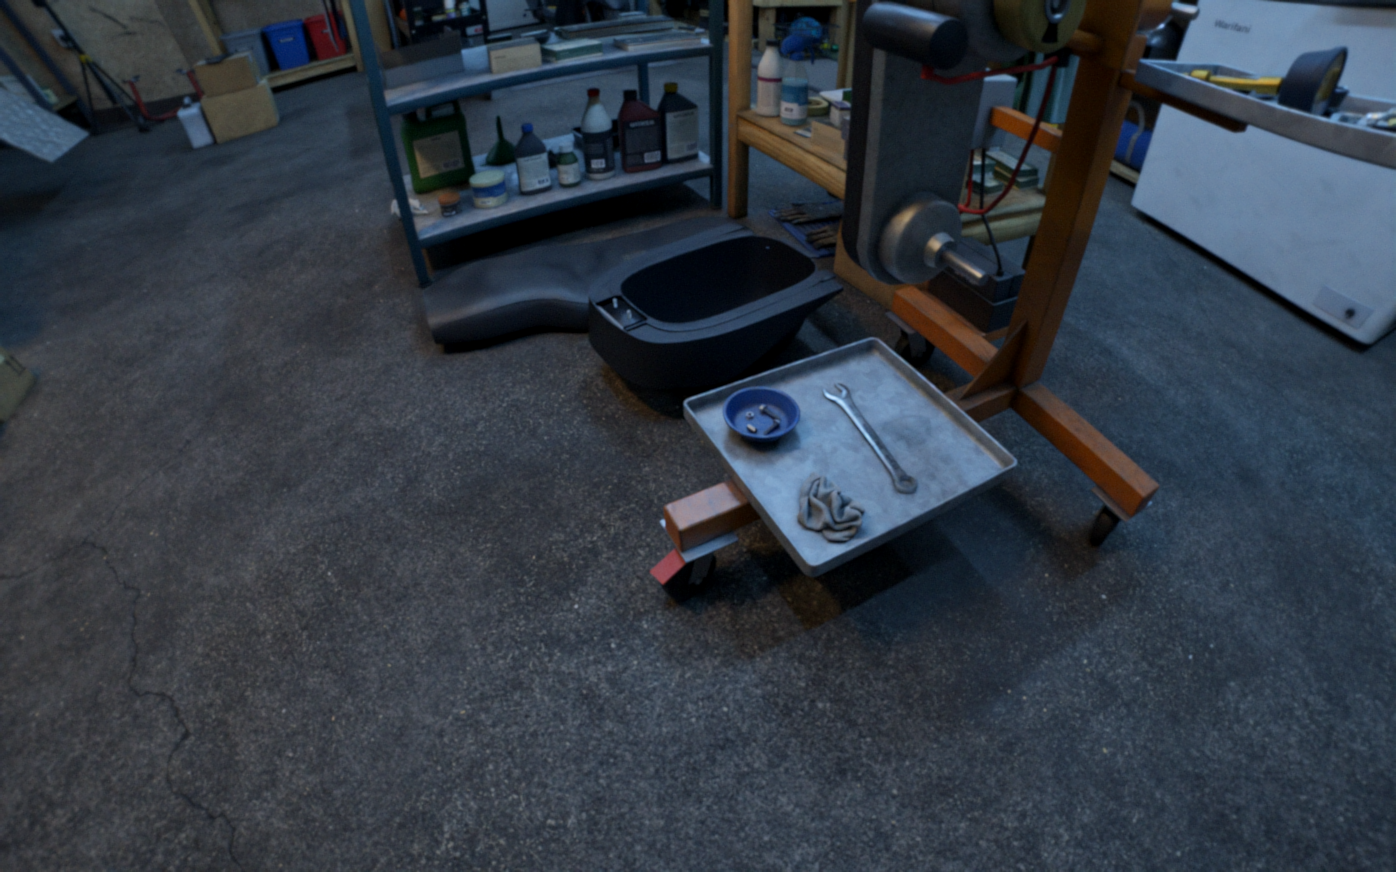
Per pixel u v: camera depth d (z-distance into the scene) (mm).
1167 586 977
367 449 1201
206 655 866
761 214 1891
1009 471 896
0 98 2235
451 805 747
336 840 695
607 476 1156
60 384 1379
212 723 788
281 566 999
